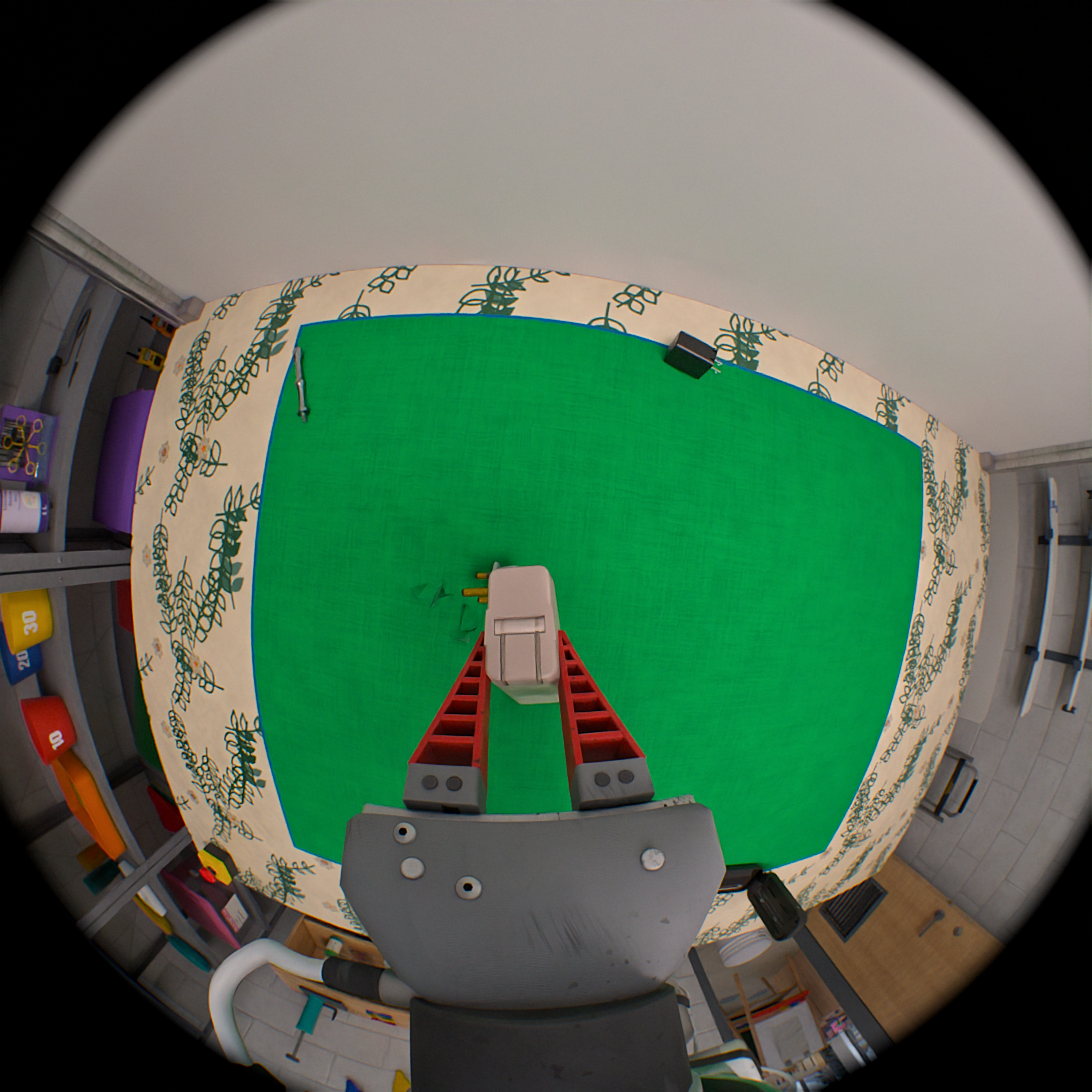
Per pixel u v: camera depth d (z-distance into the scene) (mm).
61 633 255
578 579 403
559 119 164
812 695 426
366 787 393
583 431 401
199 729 375
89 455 475
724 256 307
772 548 416
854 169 119
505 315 394
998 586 784
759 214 226
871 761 443
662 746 413
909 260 178
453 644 396
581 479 402
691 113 134
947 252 131
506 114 159
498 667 123
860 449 425
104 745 460
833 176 139
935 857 606
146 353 525
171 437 366
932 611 445
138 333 534
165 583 370
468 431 394
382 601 392
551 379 398
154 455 364
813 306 335
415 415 391
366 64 79
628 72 105
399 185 238
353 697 391
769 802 427
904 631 438
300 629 386
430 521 394
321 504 386
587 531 403
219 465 375
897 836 467
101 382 451
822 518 421
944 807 731
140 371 607
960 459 449
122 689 610
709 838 67
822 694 427
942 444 443
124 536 612
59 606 257
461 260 381
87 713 423
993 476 828
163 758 367
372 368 386
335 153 173
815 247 238
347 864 56
